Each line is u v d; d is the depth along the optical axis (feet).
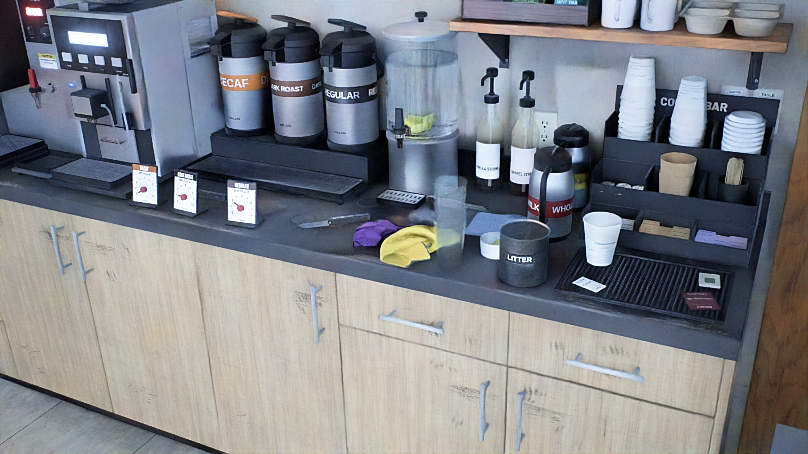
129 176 7.884
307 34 7.765
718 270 6.077
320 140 8.228
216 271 7.349
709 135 6.821
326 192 7.509
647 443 5.954
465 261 6.383
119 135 8.067
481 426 6.434
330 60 7.351
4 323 9.317
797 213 6.808
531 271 5.907
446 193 7.654
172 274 7.642
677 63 6.823
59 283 8.523
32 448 9.014
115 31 7.398
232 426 8.127
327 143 8.012
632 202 6.635
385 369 6.866
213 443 8.383
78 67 7.799
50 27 7.770
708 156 6.553
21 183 8.244
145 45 7.552
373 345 6.821
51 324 8.888
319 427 7.536
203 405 8.210
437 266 6.316
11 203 8.361
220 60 7.974
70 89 7.979
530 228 6.135
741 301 5.703
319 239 6.827
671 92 6.826
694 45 5.963
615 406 5.956
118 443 9.054
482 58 7.606
